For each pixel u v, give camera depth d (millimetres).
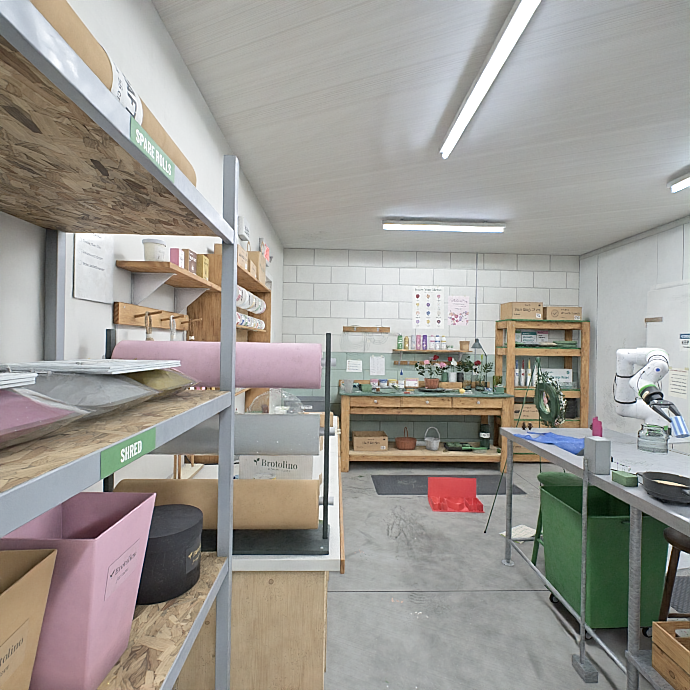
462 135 2362
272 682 1066
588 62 1743
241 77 1880
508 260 5311
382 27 1570
